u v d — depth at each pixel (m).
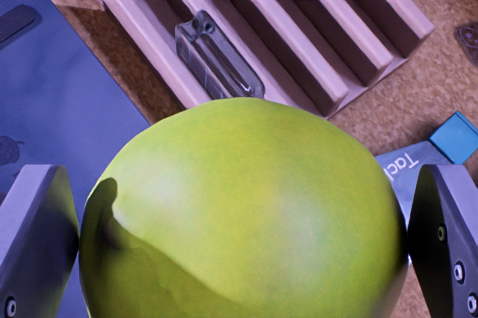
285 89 0.305
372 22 0.318
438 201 0.099
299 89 0.305
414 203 0.113
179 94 0.286
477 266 0.083
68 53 0.288
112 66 0.313
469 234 0.089
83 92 0.284
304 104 0.303
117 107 0.283
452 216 0.092
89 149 0.277
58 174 0.106
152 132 0.110
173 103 0.309
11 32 0.288
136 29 0.279
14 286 0.085
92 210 0.110
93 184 0.272
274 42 0.298
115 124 0.281
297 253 0.091
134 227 0.096
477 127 0.317
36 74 0.285
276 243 0.090
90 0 0.322
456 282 0.091
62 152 0.275
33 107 0.280
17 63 0.285
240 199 0.092
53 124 0.279
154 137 0.107
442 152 0.289
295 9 0.317
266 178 0.094
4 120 0.278
